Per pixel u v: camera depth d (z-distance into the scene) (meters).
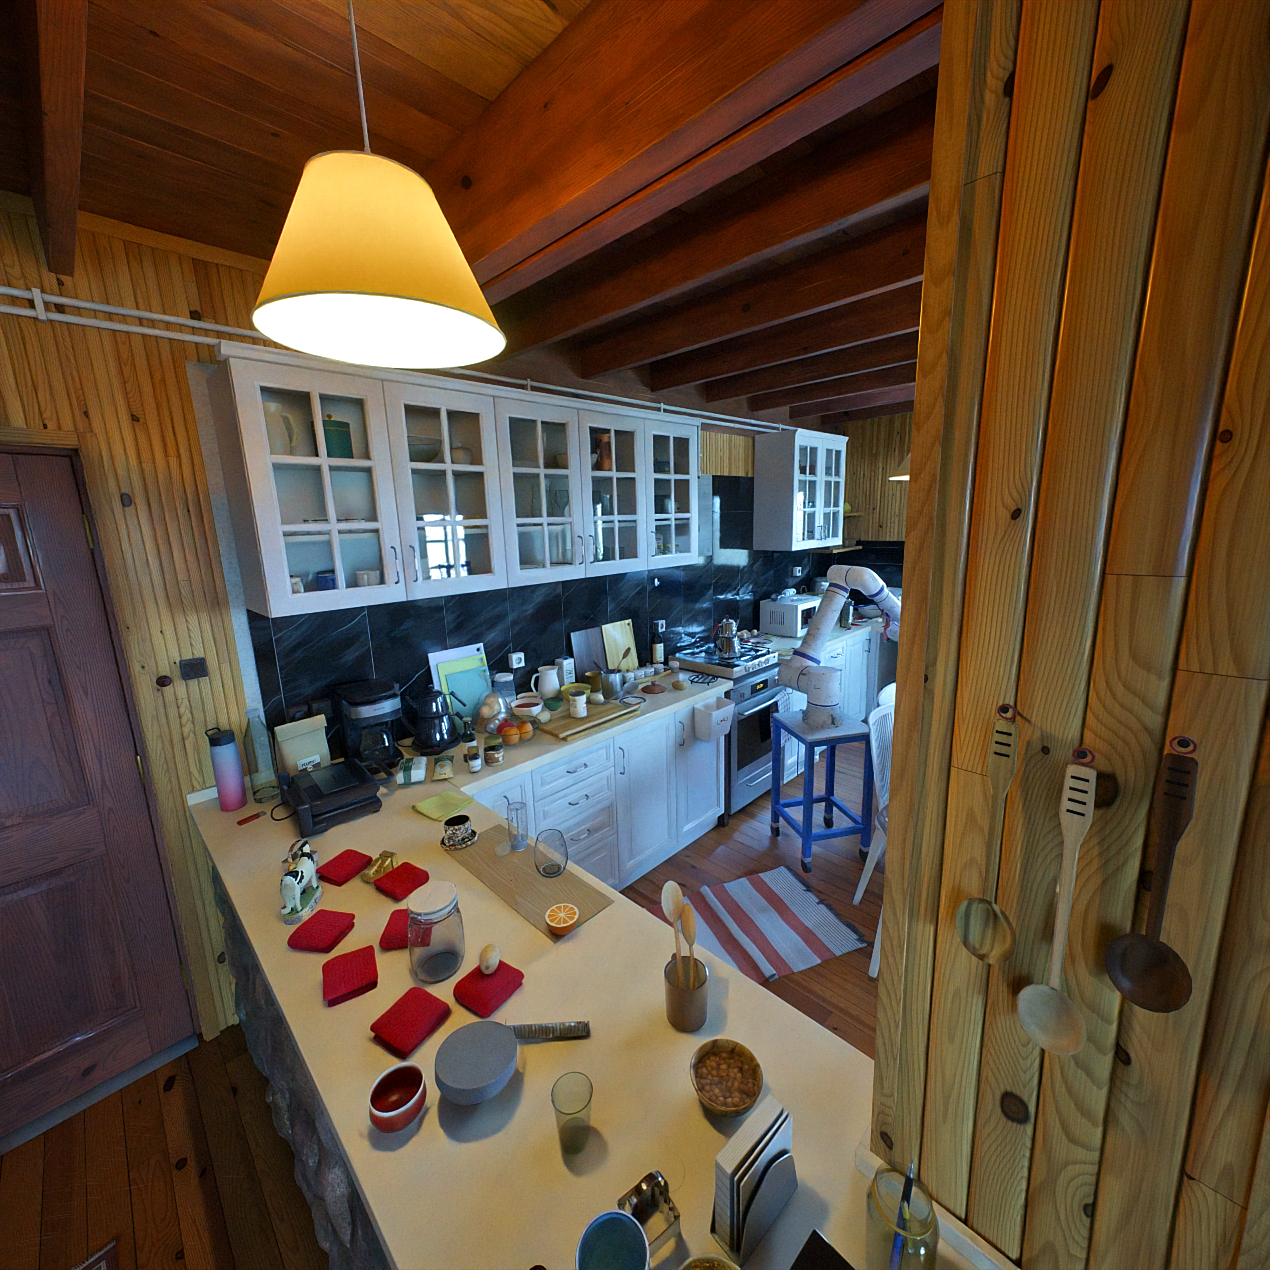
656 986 1.124
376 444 1.907
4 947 1.712
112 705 1.811
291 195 1.550
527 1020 1.058
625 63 0.965
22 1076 1.774
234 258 1.849
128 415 1.724
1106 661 0.534
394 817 1.799
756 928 2.493
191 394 1.821
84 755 1.779
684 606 3.723
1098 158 0.486
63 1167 1.678
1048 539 0.550
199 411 1.839
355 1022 1.068
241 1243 1.482
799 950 2.364
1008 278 0.540
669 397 3.390
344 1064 0.988
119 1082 1.914
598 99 1.018
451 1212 0.775
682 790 2.964
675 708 2.797
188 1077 1.924
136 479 1.752
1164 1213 0.577
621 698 2.836
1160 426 0.484
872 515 4.949
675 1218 0.738
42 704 1.704
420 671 2.466
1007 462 0.563
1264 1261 0.525
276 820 1.800
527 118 1.154
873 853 2.542
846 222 1.419
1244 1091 0.518
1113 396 0.502
